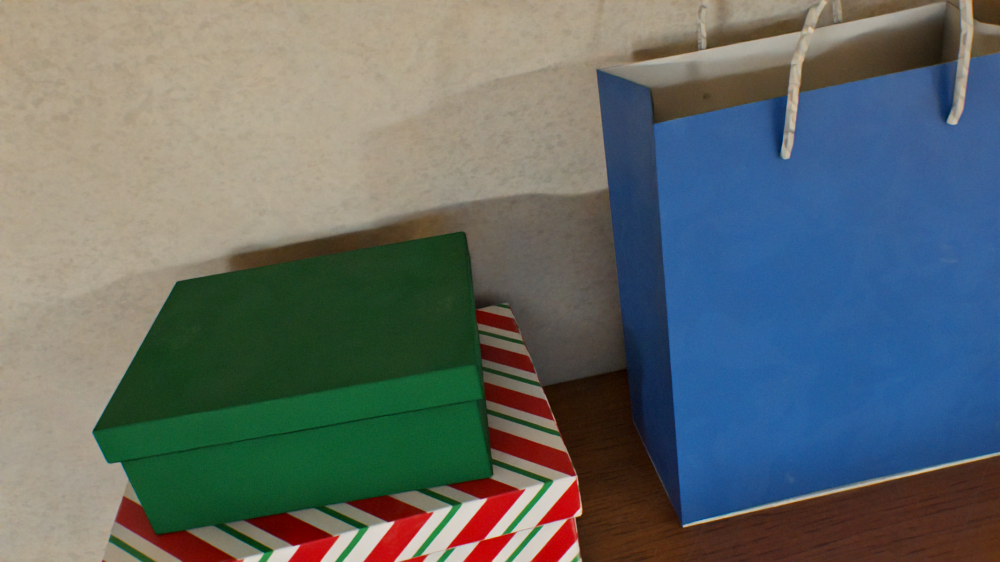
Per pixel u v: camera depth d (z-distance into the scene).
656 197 0.360
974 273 0.380
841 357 0.392
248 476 0.349
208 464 0.345
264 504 0.357
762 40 0.405
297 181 0.463
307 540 0.345
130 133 0.438
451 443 0.349
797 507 0.426
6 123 0.427
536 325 0.529
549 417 0.390
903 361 0.399
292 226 0.475
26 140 0.432
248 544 0.348
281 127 0.448
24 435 0.512
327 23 0.427
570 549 0.377
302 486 0.354
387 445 0.347
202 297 0.418
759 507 0.427
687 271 0.356
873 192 0.354
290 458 0.346
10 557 0.552
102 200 0.452
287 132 0.450
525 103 0.462
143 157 0.445
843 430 0.413
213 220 0.467
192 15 0.416
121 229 0.461
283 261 0.484
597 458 0.481
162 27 0.417
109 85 0.426
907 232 0.365
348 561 0.352
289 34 0.427
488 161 0.474
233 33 0.423
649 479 0.459
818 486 0.429
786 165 0.341
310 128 0.451
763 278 0.364
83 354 0.493
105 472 0.533
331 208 0.473
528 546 0.371
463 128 0.463
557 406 0.529
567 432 0.505
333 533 0.346
